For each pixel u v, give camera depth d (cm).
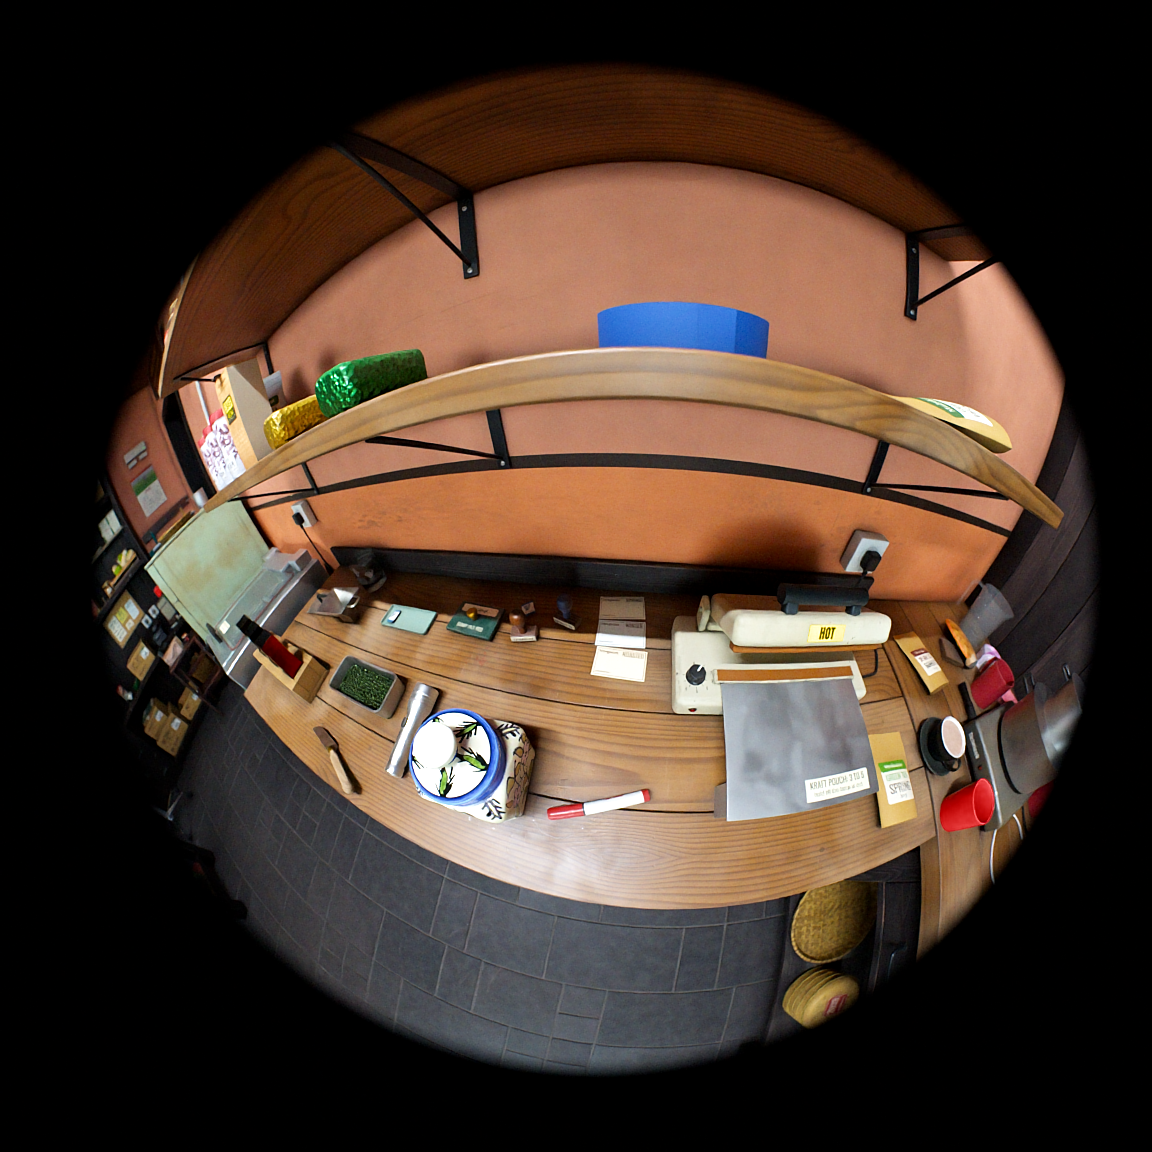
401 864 58.1
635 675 45.0
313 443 13.8
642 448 40.9
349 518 60.6
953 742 18.1
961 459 7.3
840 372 25.8
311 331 26.8
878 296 15.6
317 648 48.8
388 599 61.2
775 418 33.4
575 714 40.6
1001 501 22.5
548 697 42.9
